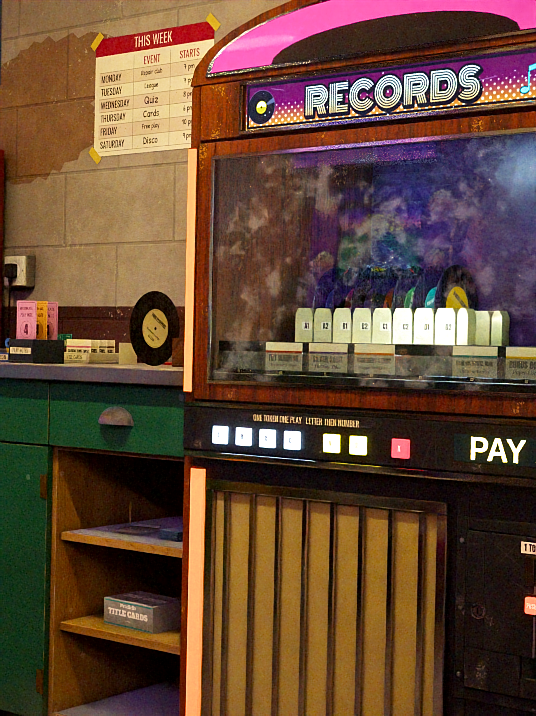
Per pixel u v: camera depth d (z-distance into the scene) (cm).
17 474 301.9
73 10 365.2
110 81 356.3
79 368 286.2
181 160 340.9
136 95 350.5
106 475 309.7
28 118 375.9
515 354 216.4
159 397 275.6
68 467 299.8
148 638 283.6
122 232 353.5
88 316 361.1
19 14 378.5
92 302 360.2
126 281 352.5
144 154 348.8
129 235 351.9
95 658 308.2
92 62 360.6
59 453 297.4
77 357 321.8
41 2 373.0
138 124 350.0
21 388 301.2
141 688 320.3
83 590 304.5
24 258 371.0
